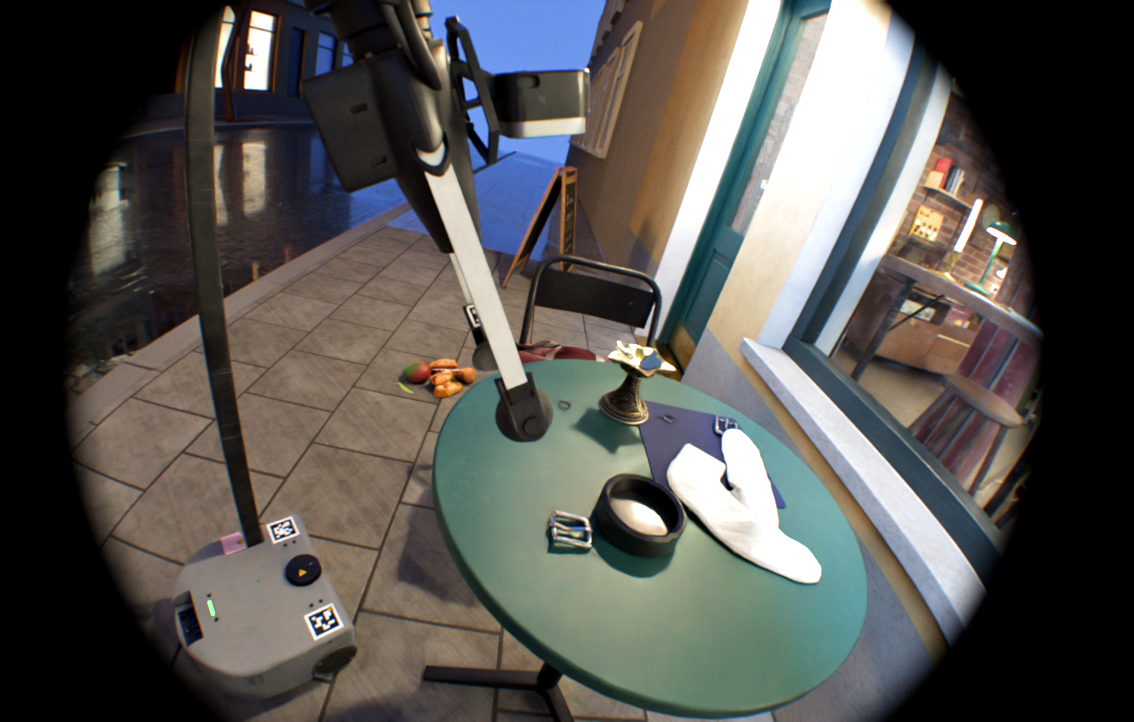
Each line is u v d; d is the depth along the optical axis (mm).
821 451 1022
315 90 168
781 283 1402
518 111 201
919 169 1187
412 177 198
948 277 1134
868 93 1091
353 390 1703
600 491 522
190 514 1050
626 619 381
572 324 2862
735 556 478
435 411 1722
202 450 1245
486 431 568
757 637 390
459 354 2160
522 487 496
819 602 441
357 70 171
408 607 1021
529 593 383
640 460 594
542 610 371
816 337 1400
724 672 352
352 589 1020
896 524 764
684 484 551
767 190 1595
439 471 486
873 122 1130
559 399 679
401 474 1393
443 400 1795
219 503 1110
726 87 2237
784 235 1432
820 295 1340
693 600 414
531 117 204
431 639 967
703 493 537
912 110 1045
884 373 3708
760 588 444
